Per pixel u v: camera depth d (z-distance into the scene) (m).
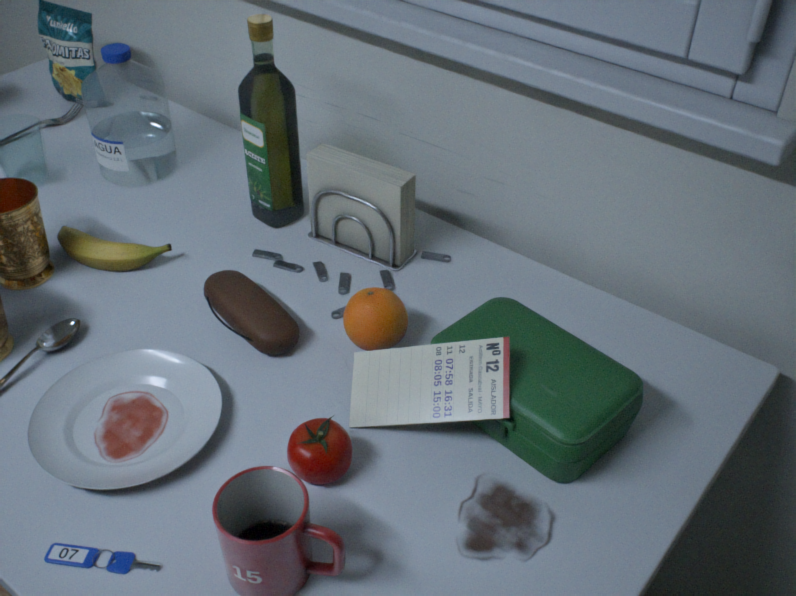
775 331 1.017
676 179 0.998
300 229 1.209
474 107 1.132
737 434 0.921
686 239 1.030
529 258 1.163
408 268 1.142
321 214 1.166
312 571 0.761
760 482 1.147
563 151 1.078
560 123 1.060
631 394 0.866
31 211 1.046
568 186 1.100
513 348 0.913
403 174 1.082
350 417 0.925
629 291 1.124
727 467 1.170
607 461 0.891
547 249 1.176
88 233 1.196
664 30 0.899
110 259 1.107
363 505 0.845
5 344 1.001
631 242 1.082
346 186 1.110
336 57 1.245
